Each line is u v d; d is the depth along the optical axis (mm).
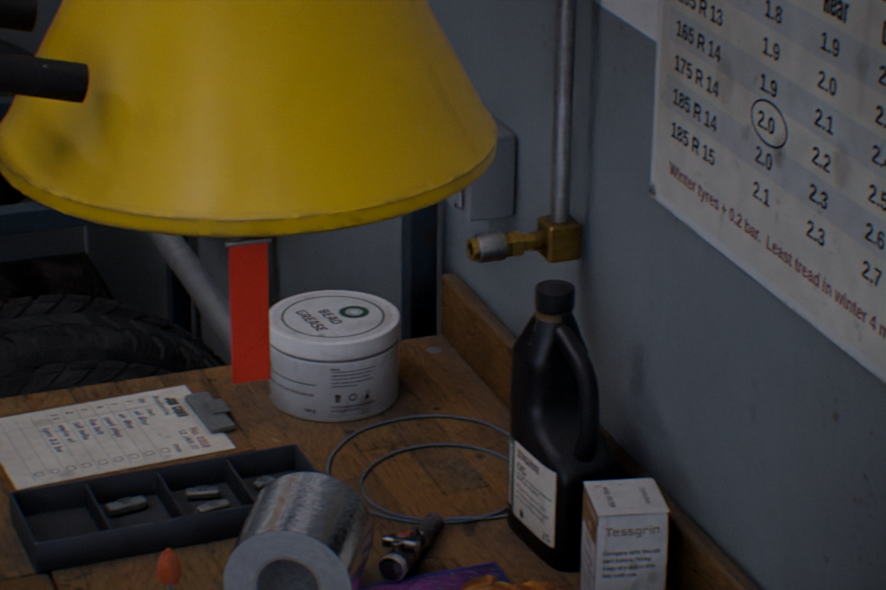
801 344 1755
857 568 1719
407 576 2013
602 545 1911
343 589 1879
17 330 2874
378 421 2284
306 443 2240
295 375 2270
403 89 1330
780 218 1747
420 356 2422
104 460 2196
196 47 1292
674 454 1999
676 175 1907
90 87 1317
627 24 1974
